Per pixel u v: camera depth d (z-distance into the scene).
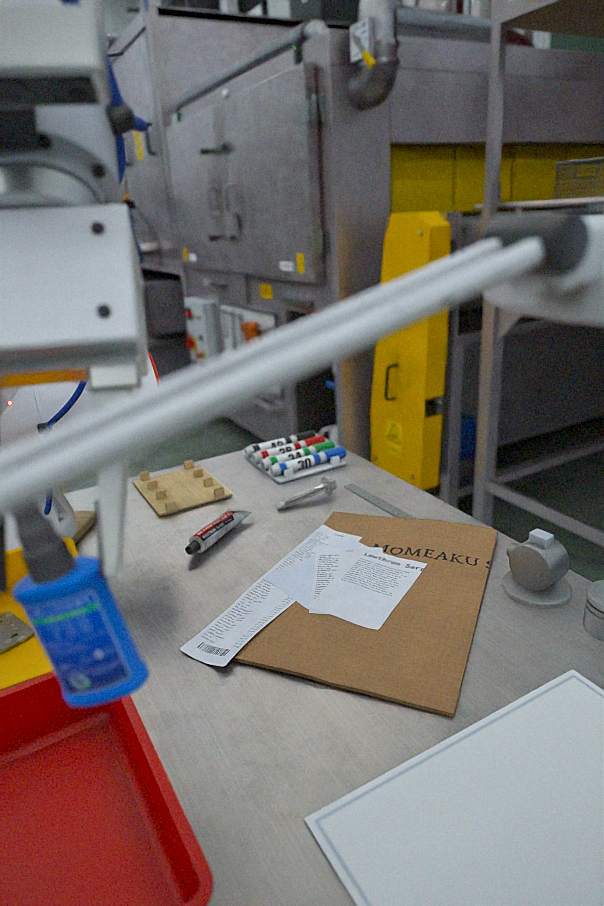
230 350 3.324
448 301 0.186
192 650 0.564
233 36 3.431
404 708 0.487
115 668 0.266
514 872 0.360
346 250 2.214
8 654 0.573
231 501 0.861
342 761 0.444
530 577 0.606
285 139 2.234
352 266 2.246
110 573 0.246
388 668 0.524
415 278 0.200
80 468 0.145
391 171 2.285
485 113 2.329
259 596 0.635
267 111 2.303
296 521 0.794
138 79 3.589
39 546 0.244
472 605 0.600
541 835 0.380
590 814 0.391
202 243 3.208
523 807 0.398
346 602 0.612
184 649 0.564
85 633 0.257
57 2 0.286
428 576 0.648
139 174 4.001
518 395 2.892
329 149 2.094
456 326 2.053
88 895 0.362
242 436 3.729
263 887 0.364
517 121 2.414
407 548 0.703
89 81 0.230
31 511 0.242
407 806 0.404
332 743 0.459
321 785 0.426
